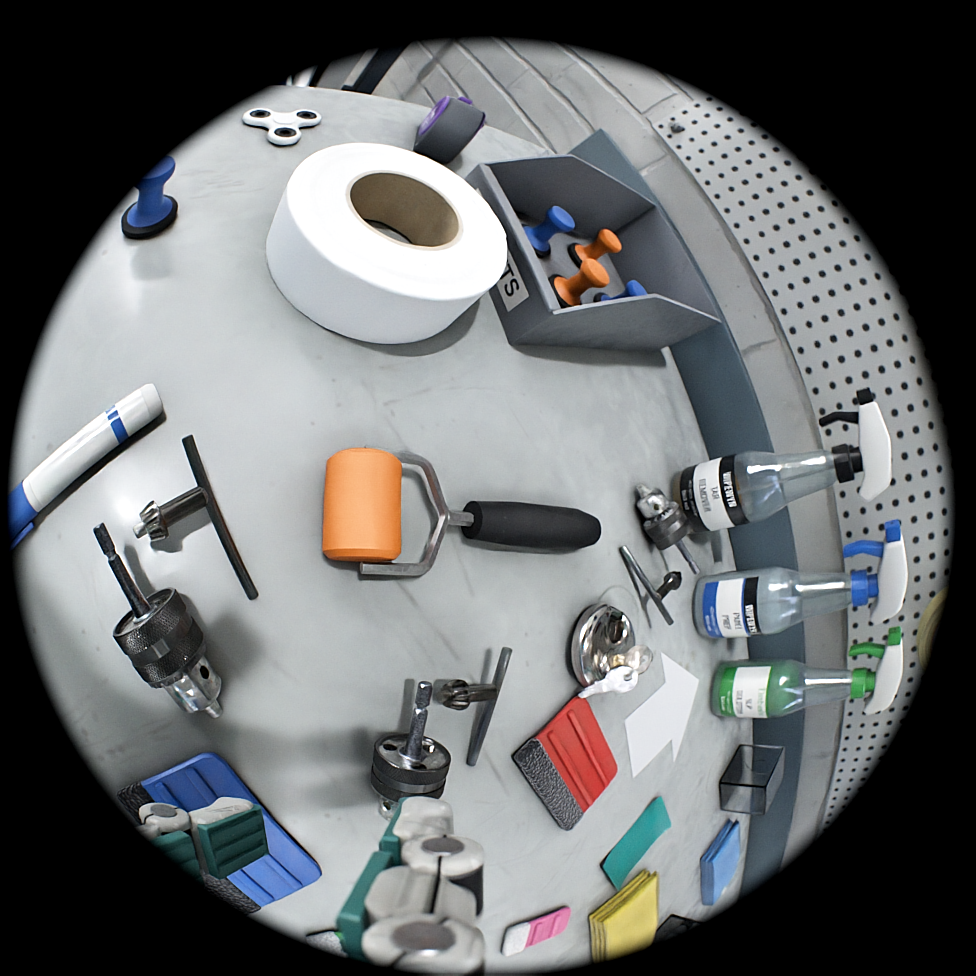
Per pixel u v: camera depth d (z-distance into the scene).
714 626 0.380
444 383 0.270
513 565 0.274
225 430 0.185
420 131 0.289
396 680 0.214
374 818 0.184
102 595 0.132
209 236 0.184
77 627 0.119
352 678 0.200
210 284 0.184
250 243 0.201
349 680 0.199
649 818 0.316
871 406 0.238
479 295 0.236
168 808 0.060
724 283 0.418
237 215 0.196
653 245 0.402
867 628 0.344
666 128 0.354
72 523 0.127
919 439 0.259
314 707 0.185
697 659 0.398
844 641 0.385
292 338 0.213
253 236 0.203
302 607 0.194
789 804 0.428
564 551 0.304
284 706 0.176
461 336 0.286
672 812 0.343
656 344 0.420
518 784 0.243
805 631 0.435
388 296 0.200
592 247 0.380
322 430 0.217
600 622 0.285
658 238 0.393
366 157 0.201
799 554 0.432
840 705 0.386
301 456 0.208
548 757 0.250
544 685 0.271
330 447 0.218
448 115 0.260
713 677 0.418
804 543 0.424
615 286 0.438
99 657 0.124
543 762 0.246
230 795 0.139
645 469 0.390
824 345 0.332
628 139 0.417
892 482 0.300
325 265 0.180
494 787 0.232
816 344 0.340
